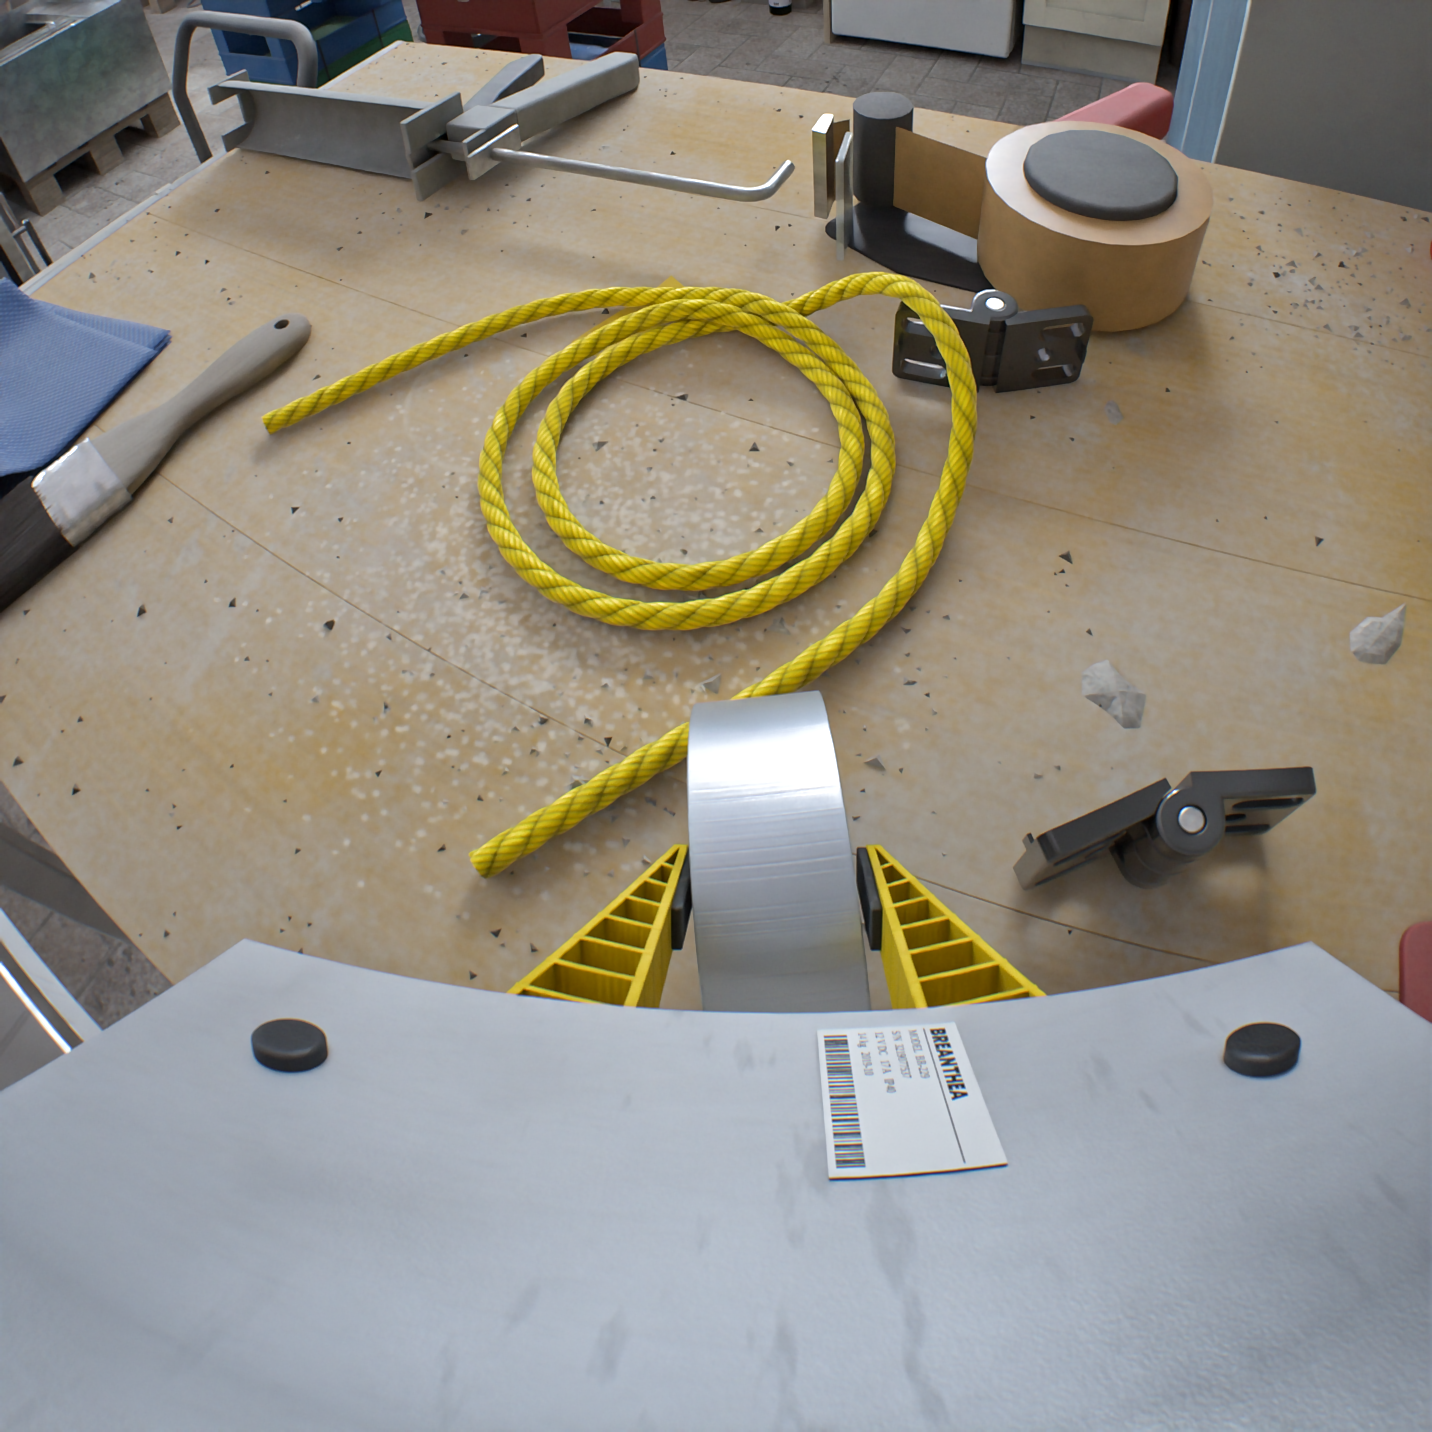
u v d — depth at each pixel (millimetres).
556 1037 53
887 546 309
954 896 206
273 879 214
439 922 207
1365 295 389
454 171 543
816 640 280
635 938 118
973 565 298
